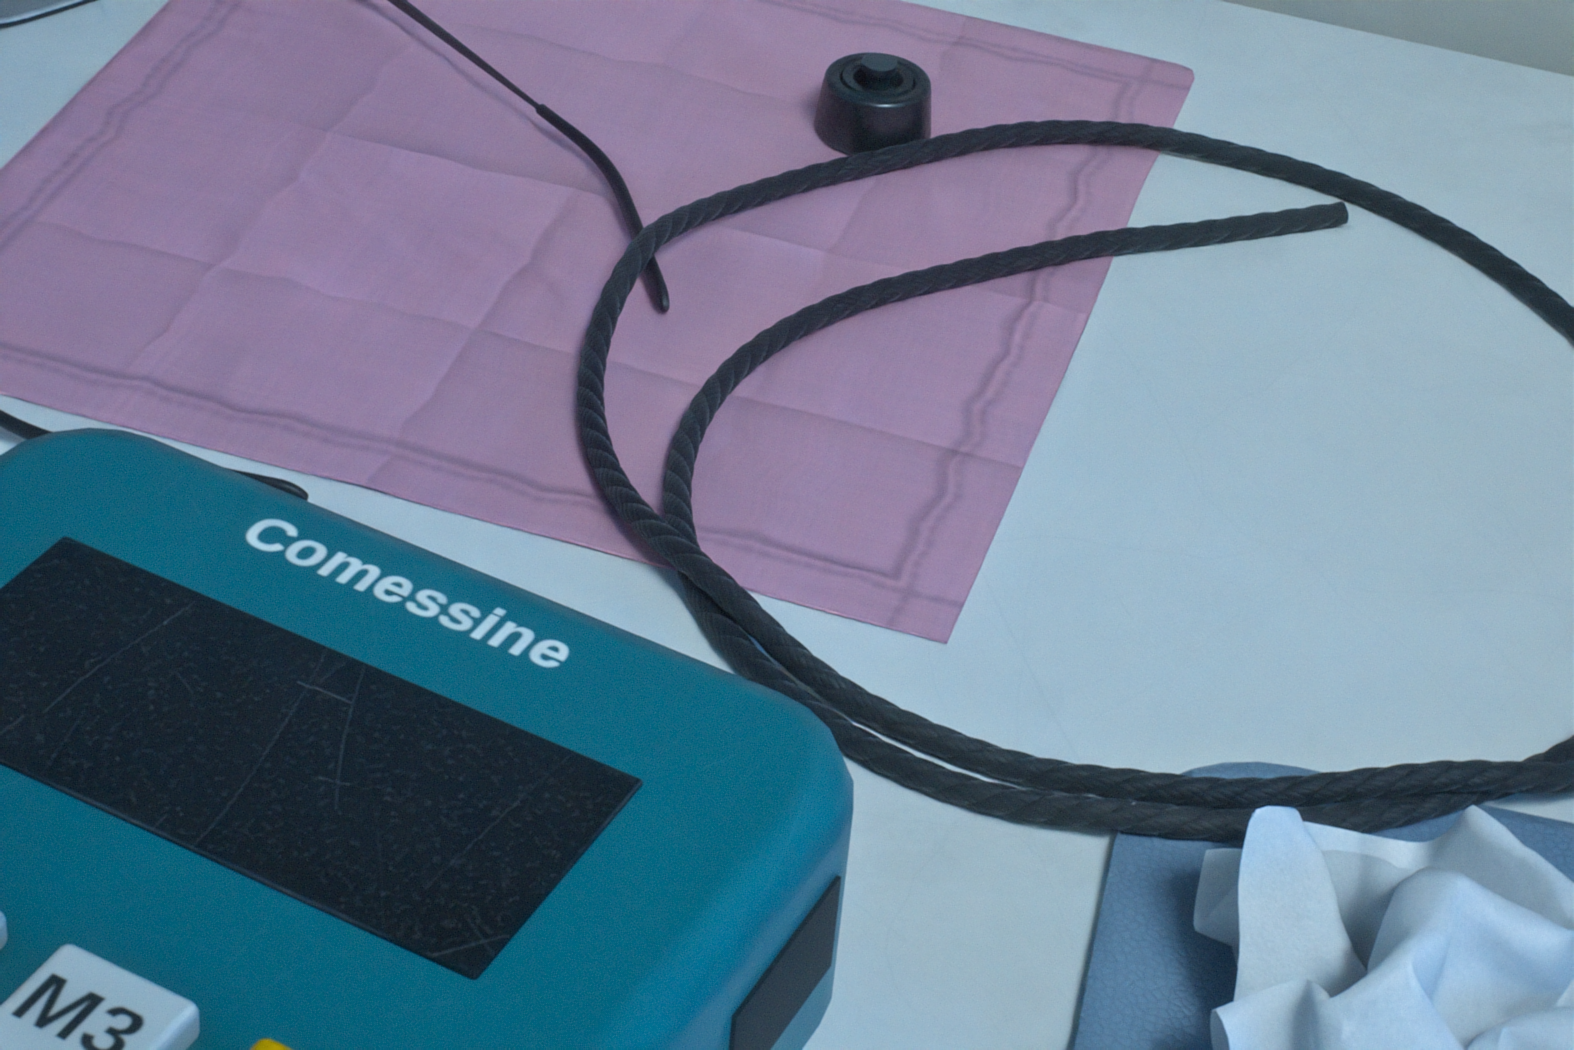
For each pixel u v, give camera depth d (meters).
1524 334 0.520
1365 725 0.436
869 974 0.389
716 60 0.571
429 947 0.329
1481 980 0.375
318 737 0.354
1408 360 0.511
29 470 0.390
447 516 0.457
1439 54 0.598
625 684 0.367
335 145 0.537
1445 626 0.455
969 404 0.489
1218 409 0.495
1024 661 0.441
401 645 0.369
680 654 0.374
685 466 0.463
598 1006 0.325
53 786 0.345
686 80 0.563
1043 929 0.398
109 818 0.342
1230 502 0.475
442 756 0.353
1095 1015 0.383
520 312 0.499
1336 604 0.457
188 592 0.373
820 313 0.500
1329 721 0.436
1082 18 0.598
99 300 0.493
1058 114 0.566
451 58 0.564
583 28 0.577
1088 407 0.493
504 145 0.541
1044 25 0.594
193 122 0.539
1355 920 0.389
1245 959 0.375
